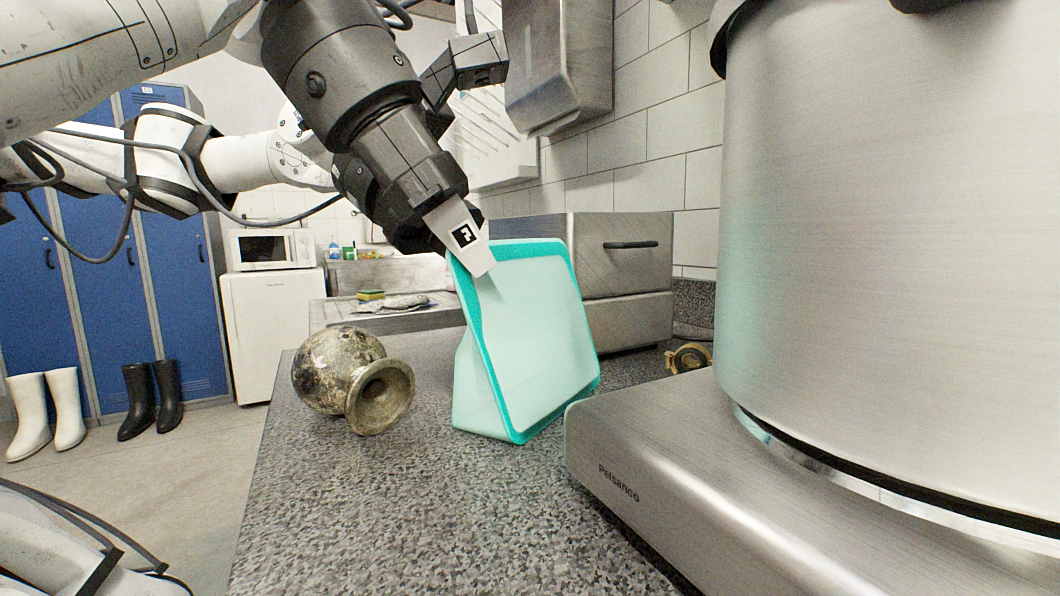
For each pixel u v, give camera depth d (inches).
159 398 98.75
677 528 7.14
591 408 9.84
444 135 139.33
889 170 5.47
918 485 6.20
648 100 31.37
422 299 52.43
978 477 5.20
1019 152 4.63
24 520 19.00
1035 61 4.47
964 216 4.99
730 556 6.22
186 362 100.36
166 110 21.14
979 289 4.98
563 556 8.52
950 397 5.29
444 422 14.68
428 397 16.95
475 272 12.48
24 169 20.46
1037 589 4.75
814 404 6.59
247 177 21.20
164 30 8.28
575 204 41.16
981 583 4.85
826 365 6.37
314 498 10.58
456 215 12.18
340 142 12.17
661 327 22.35
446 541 9.01
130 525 61.66
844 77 5.81
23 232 84.71
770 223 7.11
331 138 11.56
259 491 10.92
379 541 9.05
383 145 10.92
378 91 10.83
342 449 12.97
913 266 5.39
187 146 20.94
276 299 101.51
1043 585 4.81
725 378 8.79
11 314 85.38
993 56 4.67
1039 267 4.66
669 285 22.23
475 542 8.96
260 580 8.09
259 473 11.76
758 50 7.22
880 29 5.39
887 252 5.59
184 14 8.54
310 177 21.66
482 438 13.48
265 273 101.82
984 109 4.77
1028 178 4.61
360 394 13.32
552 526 9.39
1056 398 4.73
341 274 108.96
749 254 7.70
